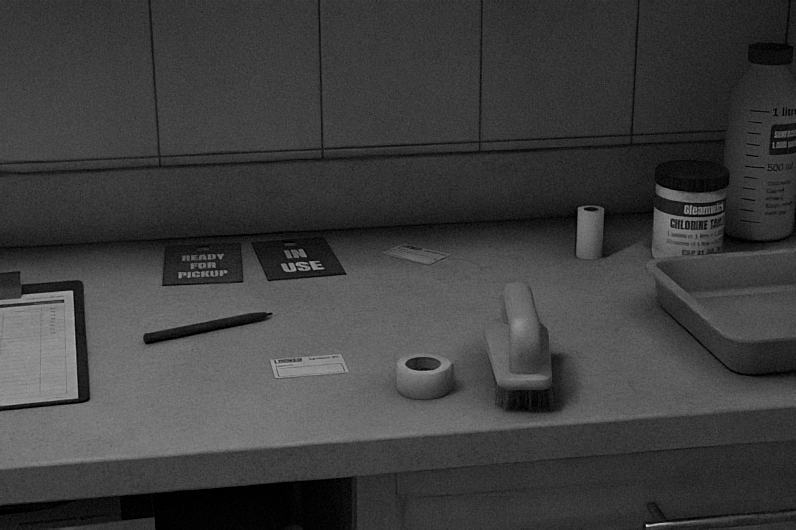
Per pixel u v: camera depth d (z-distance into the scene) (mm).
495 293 1493
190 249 1636
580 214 1588
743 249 1631
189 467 1145
